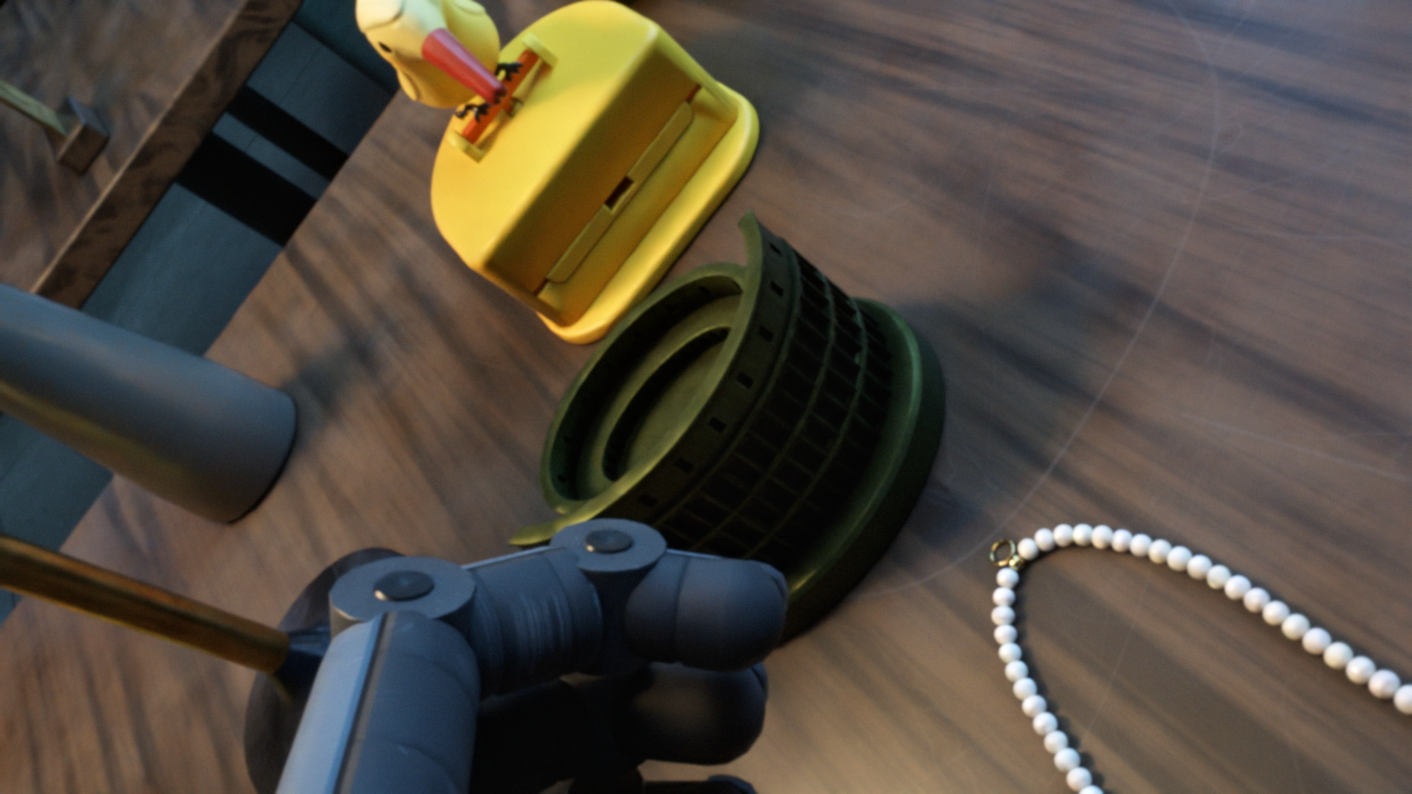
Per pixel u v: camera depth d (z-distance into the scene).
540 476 0.302
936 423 0.290
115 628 0.523
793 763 0.278
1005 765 0.246
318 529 0.455
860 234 0.341
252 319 0.577
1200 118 0.286
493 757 0.160
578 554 0.158
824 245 0.348
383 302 0.502
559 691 0.166
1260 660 0.225
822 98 0.378
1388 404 0.231
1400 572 0.217
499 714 0.162
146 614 0.337
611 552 0.159
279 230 1.209
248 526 0.490
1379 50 0.265
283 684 0.368
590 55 0.384
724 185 0.384
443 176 0.411
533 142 0.382
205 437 0.471
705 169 0.391
